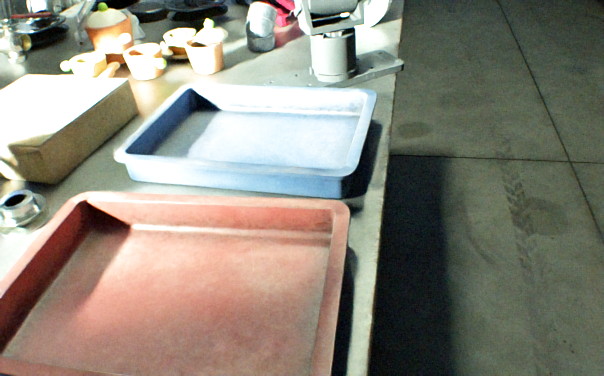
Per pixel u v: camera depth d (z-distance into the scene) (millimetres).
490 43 3029
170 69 770
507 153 2022
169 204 421
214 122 602
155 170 494
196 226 432
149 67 726
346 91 574
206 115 620
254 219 416
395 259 1574
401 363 1269
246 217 416
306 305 354
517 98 2409
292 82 668
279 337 334
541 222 1664
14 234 454
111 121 596
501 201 1772
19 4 2290
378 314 1401
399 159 2050
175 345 335
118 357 331
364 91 570
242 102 616
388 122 575
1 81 795
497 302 1404
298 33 864
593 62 2698
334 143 538
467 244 1605
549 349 1263
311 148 534
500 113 2300
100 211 440
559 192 1787
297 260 393
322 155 520
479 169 1945
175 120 593
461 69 2745
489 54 2888
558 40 2995
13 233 455
